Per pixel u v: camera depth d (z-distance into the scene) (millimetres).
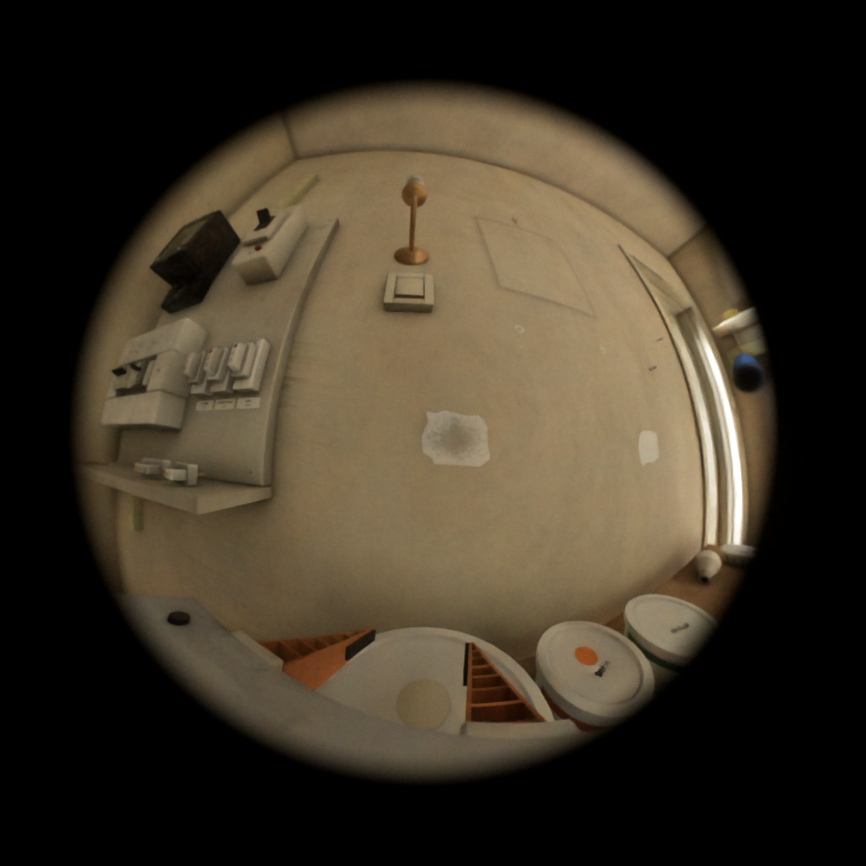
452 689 77
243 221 309
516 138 380
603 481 260
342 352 254
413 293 254
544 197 481
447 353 268
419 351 264
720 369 459
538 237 372
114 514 149
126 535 151
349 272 283
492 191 422
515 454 252
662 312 399
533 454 254
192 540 181
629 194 437
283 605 186
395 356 260
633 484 266
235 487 169
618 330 335
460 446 245
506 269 320
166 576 157
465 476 241
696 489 293
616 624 177
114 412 129
